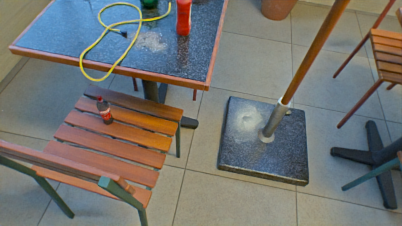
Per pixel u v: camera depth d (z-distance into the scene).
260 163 1.379
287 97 1.169
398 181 1.455
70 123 0.988
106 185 0.483
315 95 1.771
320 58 1.990
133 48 0.822
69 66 1.744
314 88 1.807
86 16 0.894
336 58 2.005
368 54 2.062
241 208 1.301
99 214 1.232
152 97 1.332
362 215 1.330
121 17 0.905
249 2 2.347
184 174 1.379
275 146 1.445
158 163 0.921
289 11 2.151
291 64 1.926
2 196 1.246
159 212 1.259
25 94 1.588
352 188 1.409
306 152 1.439
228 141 1.439
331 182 1.419
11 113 1.505
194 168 1.402
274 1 2.044
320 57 1.997
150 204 1.277
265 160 1.391
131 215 1.241
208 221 1.254
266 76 1.836
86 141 0.947
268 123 1.364
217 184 1.362
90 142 0.946
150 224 1.225
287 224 1.275
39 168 0.877
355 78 1.896
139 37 0.854
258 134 1.476
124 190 0.593
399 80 1.260
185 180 1.360
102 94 1.073
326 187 1.400
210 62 0.816
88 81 1.684
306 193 1.372
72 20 0.876
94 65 0.775
